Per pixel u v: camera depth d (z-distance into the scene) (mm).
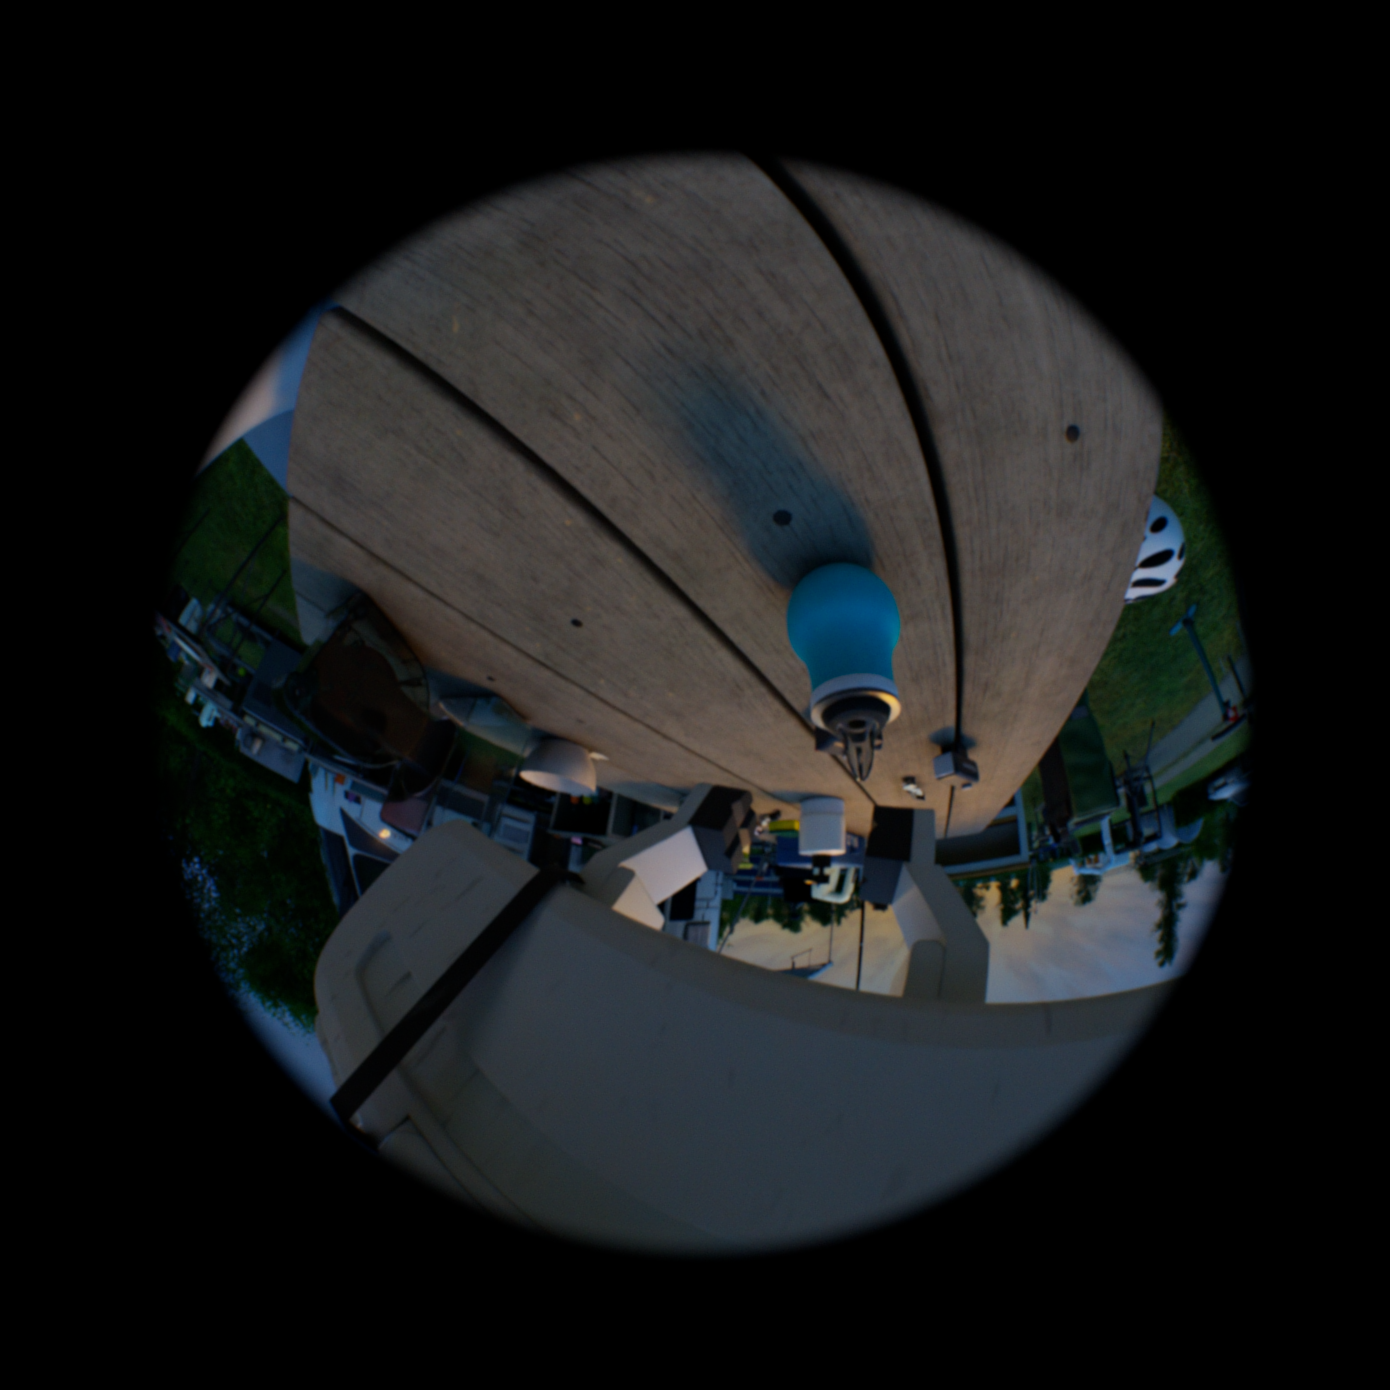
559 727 392
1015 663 201
